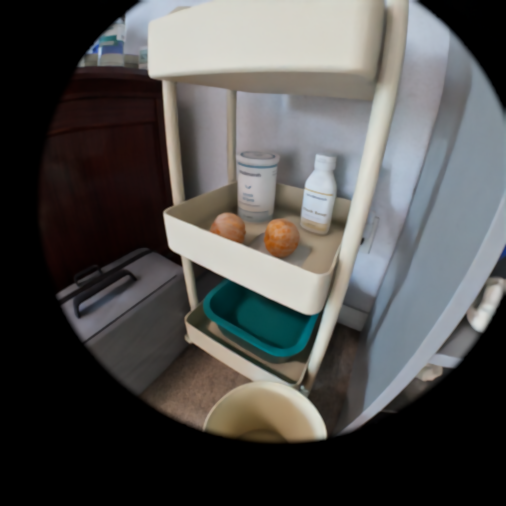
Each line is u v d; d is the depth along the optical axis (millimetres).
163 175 626
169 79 279
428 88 391
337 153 521
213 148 694
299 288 261
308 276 248
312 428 271
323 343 338
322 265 365
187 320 475
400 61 178
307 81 238
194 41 213
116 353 346
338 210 487
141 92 491
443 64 362
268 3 168
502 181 128
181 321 512
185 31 214
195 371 504
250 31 184
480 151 175
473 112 203
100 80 385
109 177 492
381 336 366
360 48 153
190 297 489
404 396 360
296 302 272
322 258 383
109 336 330
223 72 216
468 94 222
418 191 416
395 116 438
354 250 260
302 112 526
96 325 325
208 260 328
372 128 207
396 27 166
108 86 411
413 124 427
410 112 422
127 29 704
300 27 165
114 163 495
